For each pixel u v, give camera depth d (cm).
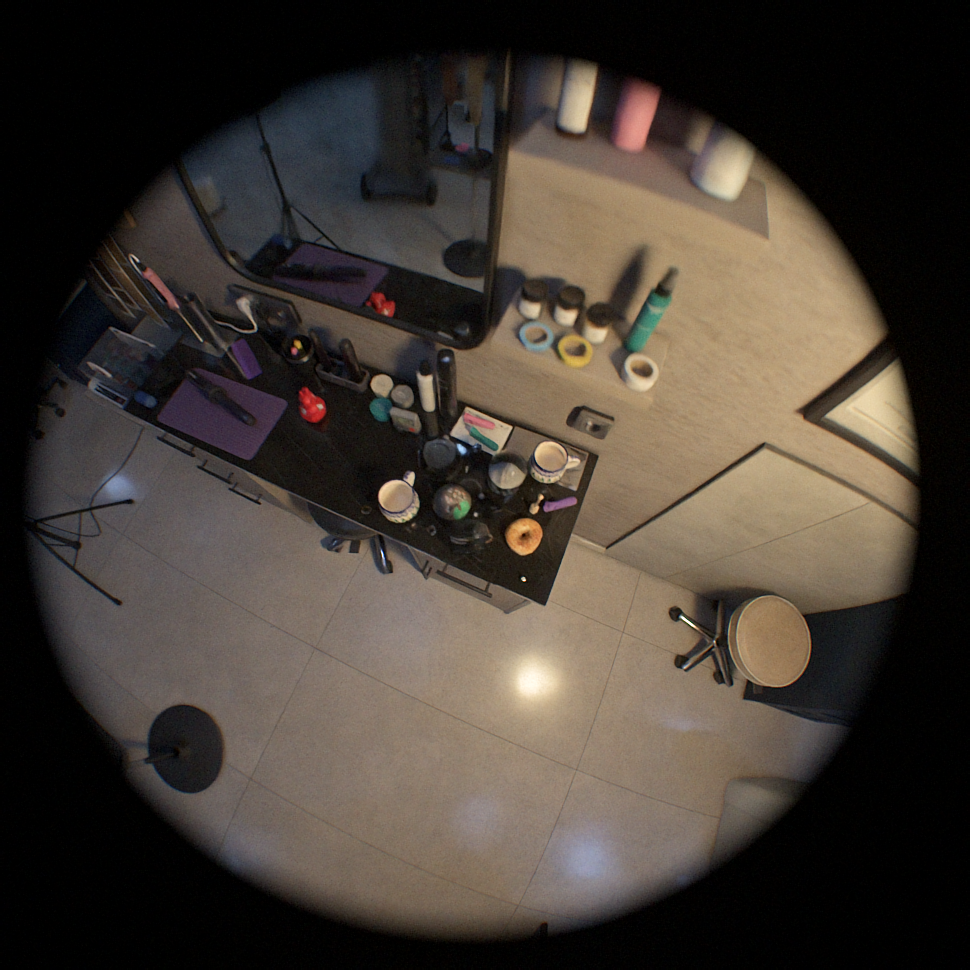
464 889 131.1
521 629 167.6
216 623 164.4
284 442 107.5
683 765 148.6
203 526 179.7
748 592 148.4
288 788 142.6
